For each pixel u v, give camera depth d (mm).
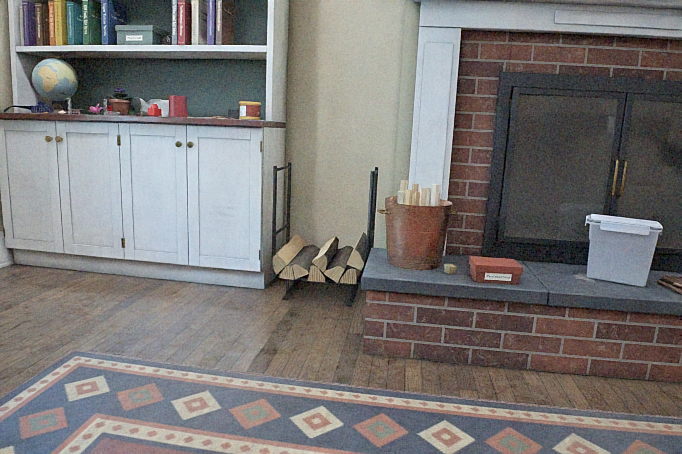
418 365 1593
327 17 2339
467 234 1915
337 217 2526
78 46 2278
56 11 2260
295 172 2512
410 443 1170
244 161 2134
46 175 2295
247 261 2216
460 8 1718
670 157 1715
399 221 1662
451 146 1822
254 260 2210
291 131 2474
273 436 1173
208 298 2125
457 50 1753
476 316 1576
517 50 1757
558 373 1569
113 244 2311
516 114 1764
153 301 2052
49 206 2325
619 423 1276
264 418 1247
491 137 1830
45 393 1292
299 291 2279
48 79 2284
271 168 2266
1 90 2335
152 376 1424
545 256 1858
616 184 1758
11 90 2399
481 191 1874
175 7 2193
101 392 1319
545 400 1399
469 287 1541
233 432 1180
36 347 1567
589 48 1718
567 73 1746
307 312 2019
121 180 2232
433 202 1682
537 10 1681
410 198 1677
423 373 1540
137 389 1347
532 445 1175
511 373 1560
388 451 1136
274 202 2104
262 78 2430
